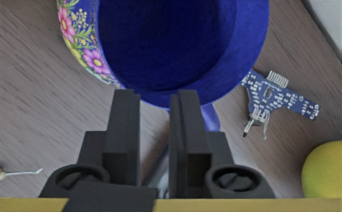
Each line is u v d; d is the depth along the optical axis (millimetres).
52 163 348
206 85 262
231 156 113
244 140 416
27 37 318
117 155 97
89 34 238
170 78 303
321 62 430
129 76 313
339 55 458
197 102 123
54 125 342
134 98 128
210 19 308
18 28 314
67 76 337
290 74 419
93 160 110
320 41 424
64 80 336
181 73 303
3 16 308
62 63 333
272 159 435
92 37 236
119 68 321
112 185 61
